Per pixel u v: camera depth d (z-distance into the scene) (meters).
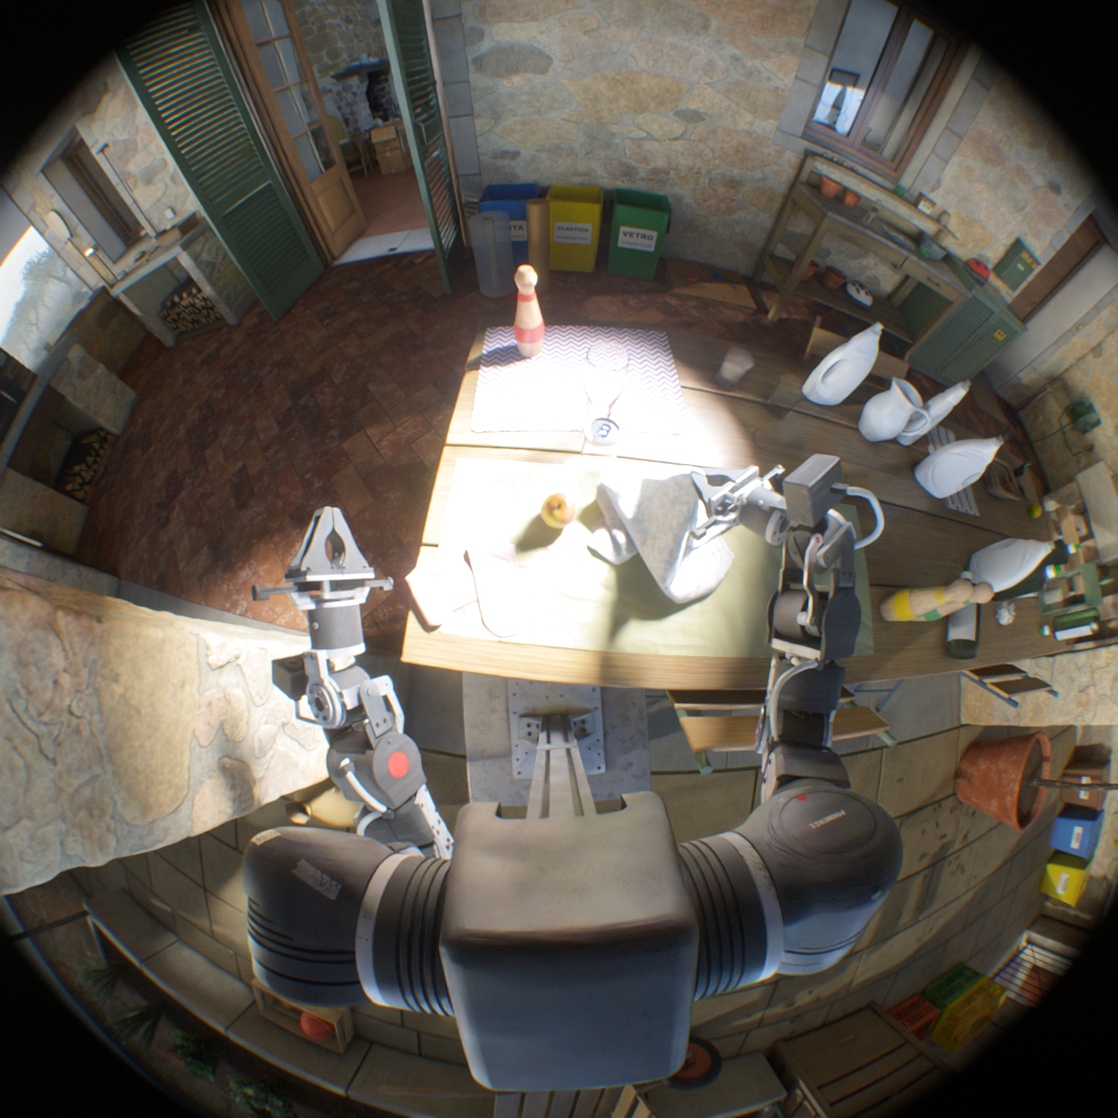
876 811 0.125
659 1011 0.067
